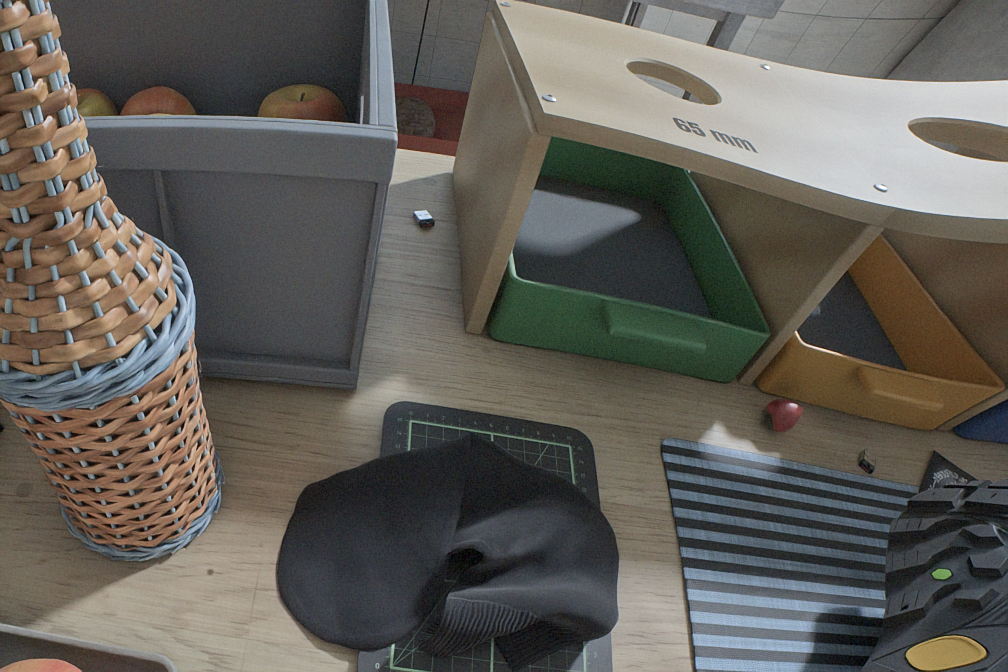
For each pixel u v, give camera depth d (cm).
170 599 30.2
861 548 30.7
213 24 40.9
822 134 27.9
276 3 39.0
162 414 23.2
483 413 35.6
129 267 18.9
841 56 138.6
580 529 30.1
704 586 29.9
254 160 23.4
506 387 37.2
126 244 19.0
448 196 48.0
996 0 118.3
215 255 29.1
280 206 26.1
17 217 16.0
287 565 30.9
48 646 27.9
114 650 26.7
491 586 29.3
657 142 25.1
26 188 15.3
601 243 43.5
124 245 19.0
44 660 23.7
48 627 29.4
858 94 31.9
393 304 40.9
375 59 26.2
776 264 33.1
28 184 15.3
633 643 28.7
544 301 35.3
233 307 32.1
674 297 40.6
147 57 43.7
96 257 18.1
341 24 39.9
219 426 35.6
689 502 32.6
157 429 23.5
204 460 29.0
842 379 34.0
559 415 36.1
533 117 27.2
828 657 27.3
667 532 31.9
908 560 24.3
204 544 31.8
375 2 31.7
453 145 158.6
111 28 41.5
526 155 27.7
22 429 23.4
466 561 30.8
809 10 131.7
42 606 30.0
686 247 43.8
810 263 29.6
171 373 21.7
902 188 24.8
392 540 30.8
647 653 28.4
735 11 92.6
